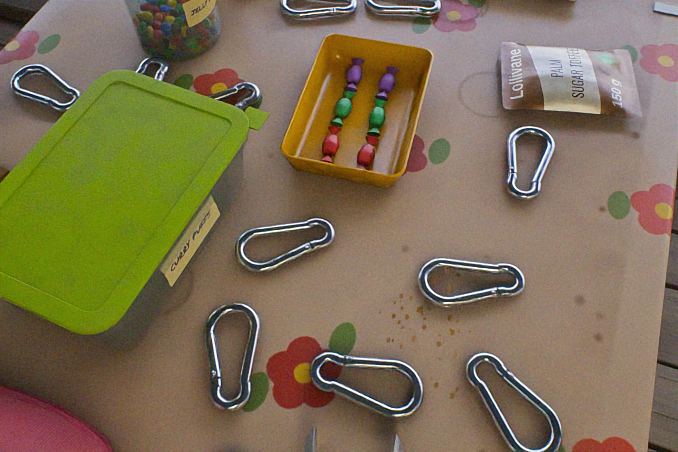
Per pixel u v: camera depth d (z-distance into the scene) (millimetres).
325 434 520
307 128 691
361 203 644
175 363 555
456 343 561
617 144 681
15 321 579
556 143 684
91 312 484
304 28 791
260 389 541
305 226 617
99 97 609
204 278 600
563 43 769
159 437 520
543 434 517
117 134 583
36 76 751
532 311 578
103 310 485
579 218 631
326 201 646
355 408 531
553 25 787
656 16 794
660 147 679
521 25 788
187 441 518
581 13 799
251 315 566
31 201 543
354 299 586
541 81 699
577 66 706
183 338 567
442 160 674
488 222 630
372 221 632
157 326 574
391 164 665
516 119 704
